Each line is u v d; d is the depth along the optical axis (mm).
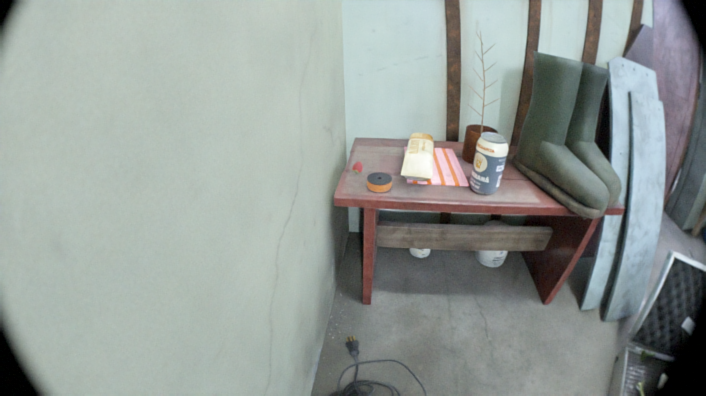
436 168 634
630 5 443
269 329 308
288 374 372
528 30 594
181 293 159
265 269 301
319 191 547
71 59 73
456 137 789
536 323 613
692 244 631
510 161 670
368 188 568
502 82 688
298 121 396
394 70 729
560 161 482
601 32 532
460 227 731
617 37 518
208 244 194
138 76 117
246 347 246
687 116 687
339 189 571
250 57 239
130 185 120
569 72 429
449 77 707
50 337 57
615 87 524
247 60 235
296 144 394
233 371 215
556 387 428
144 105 125
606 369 406
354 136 847
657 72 1001
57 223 74
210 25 172
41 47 54
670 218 859
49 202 70
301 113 407
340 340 643
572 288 689
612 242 569
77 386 60
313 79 457
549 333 573
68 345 66
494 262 821
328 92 577
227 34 196
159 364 125
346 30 693
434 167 638
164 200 147
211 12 169
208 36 172
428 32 661
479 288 761
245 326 248
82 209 88
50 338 56
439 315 693
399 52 702
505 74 675
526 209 493
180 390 138
